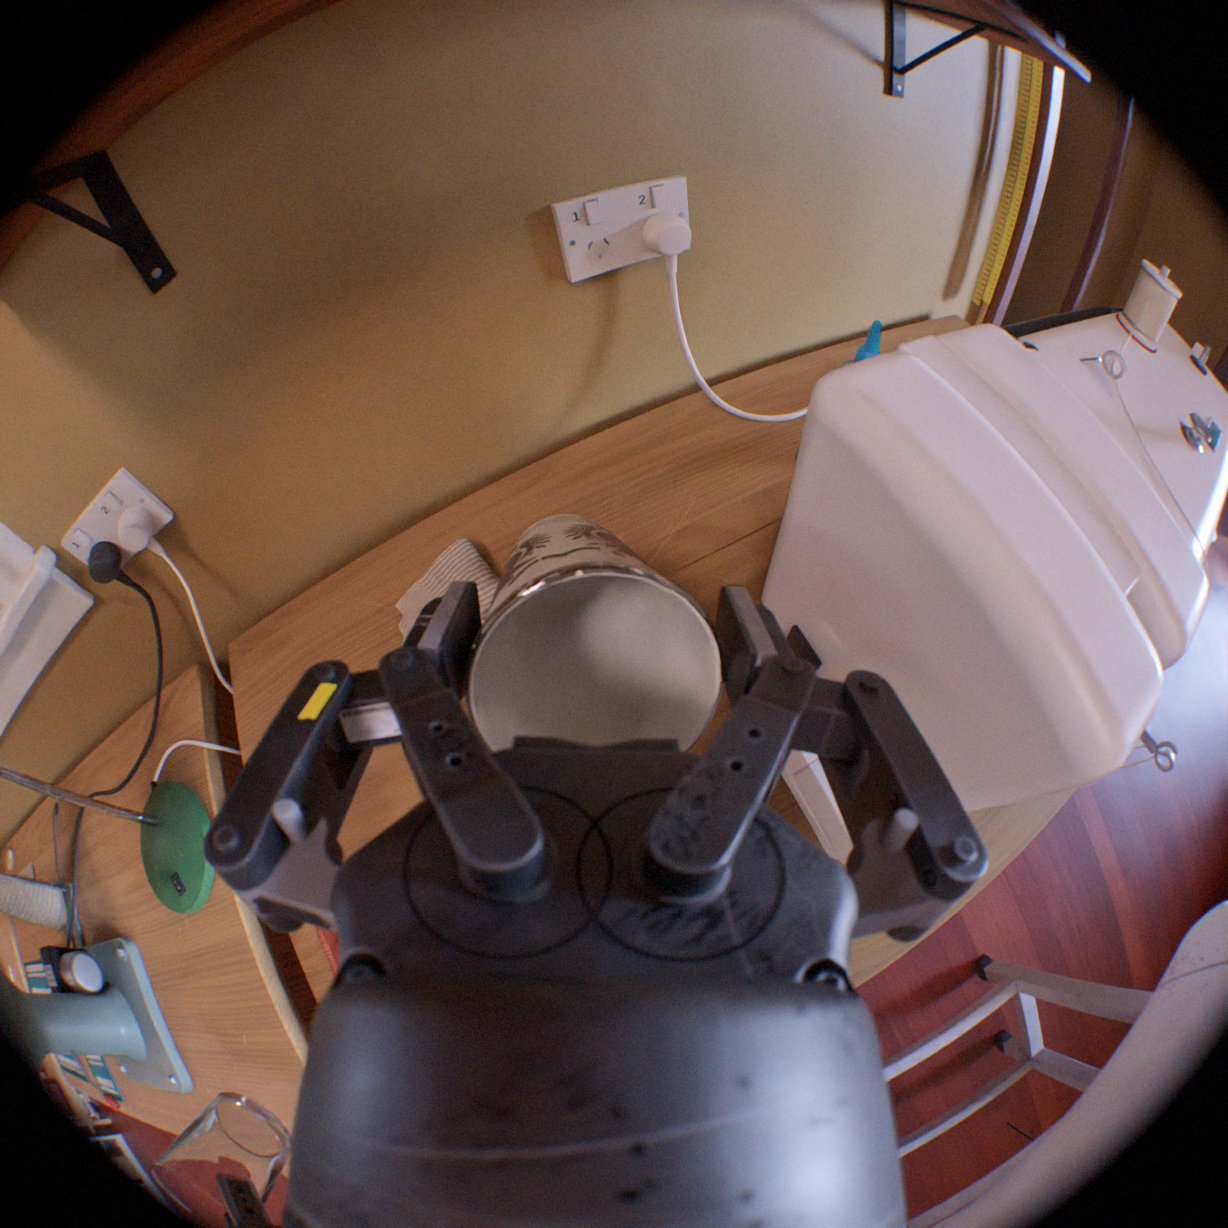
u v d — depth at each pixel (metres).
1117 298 0.691
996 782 0.107
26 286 0.082
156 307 0.188
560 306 0.378
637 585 0.208
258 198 0.177
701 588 0.418
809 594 0.177
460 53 0.150
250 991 0.297
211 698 0.454
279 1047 0.271
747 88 0.227
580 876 0.068
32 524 0.212
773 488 0.450
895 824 0.074
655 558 0.435
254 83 0.098
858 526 0.128
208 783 0.390
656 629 0.189
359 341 0.317
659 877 0.064
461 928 0.059
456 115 0.195
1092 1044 0.495
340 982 0.050
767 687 0.106
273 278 0.234
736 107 0.245
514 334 0.383
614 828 0.076
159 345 0.212
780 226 0.374
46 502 0.214
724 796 0.072
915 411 0.104
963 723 0.115
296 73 0.109
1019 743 0.093
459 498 0.517
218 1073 0.245
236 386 0.283
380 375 0.353
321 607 0.465
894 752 0.088
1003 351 0.112
